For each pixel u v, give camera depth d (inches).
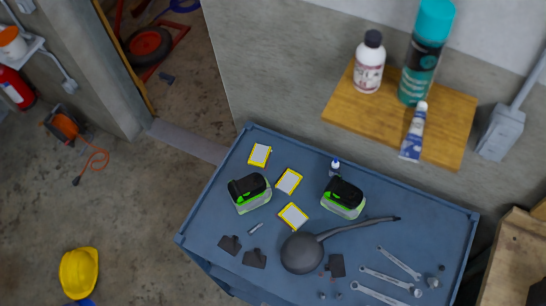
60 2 56.89
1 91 90.90
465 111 30.96
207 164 87.47
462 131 30.05
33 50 61.84
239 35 39.57
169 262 77.02
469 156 38.30
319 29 33.87
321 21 32.95
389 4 28.14
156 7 115.62
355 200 42.58
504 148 31.43
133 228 80.82
